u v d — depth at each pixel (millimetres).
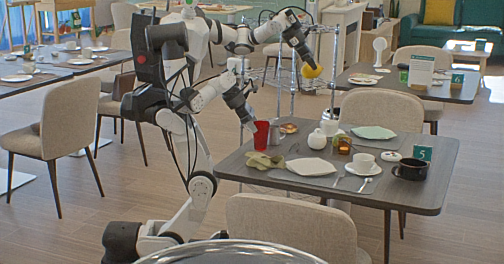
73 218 3671
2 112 5852
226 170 2436
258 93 6730
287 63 8399
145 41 2442
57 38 9220
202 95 2441
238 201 1997
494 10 8608
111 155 4741
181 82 2311
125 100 2592
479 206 3933
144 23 2421
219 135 5265
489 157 4832
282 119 3143
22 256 3231
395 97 3275
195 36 2394
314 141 2669
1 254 3249
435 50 4745
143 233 2782
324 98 6559
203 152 2627
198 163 2646
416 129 3210
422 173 2333
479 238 3510
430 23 8832
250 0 9822
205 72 7752
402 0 9433
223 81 2512
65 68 4281
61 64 4394
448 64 4693
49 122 3475
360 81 3977
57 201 3646
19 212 3742
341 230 1900
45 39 9883
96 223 3611
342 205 2695
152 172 4408
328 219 1885
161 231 2795
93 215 3714
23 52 4777
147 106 2568
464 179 4375
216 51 9220
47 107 3415
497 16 8603
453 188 4212
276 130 2721
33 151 3593
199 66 2566
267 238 2003
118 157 4700
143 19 2413
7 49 9094
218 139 5159
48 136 3514
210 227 3581
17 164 4527
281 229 1951
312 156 2610
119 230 2800
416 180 2338
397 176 2361
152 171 4427
